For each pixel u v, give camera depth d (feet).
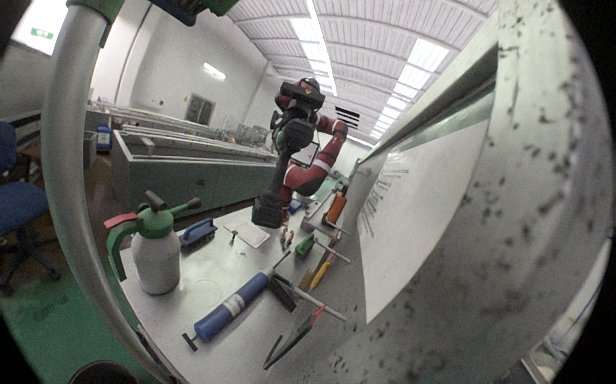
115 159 3.685
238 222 2.488
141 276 0.783
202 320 0.821
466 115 0.252
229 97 22.275
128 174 2.835
